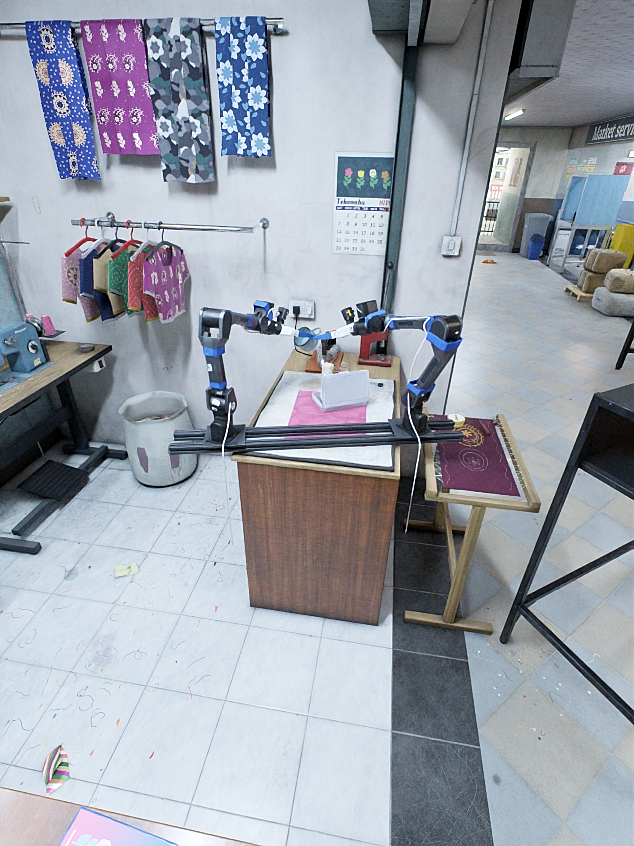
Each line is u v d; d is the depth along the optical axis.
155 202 2.163
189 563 2.121
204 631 1.815
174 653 1.731
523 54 1.675
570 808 1.335
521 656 1.749
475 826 1.294
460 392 3.806
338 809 1.322
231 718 1.532
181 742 1.466
